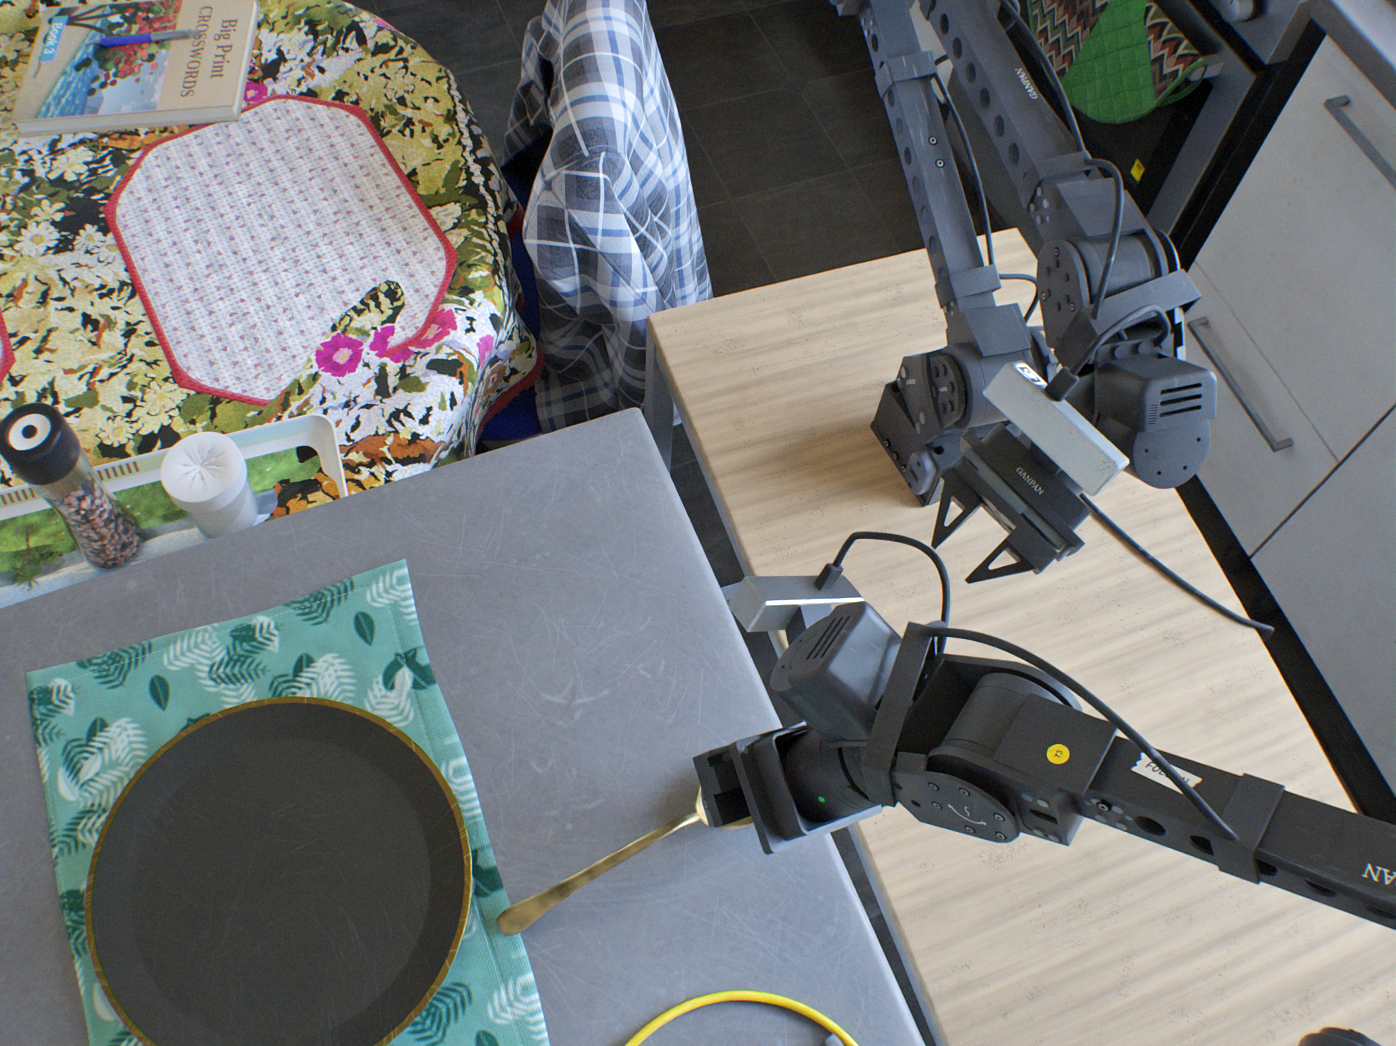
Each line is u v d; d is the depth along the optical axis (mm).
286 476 1115
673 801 844
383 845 809
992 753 573
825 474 1080
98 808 810
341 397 1163
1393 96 1268
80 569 1055
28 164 1289
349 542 922
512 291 1331
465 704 867
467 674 878
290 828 810
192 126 1328
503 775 844
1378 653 1607
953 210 957
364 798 823
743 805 726
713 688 886
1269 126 1623
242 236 1253
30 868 787
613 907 806
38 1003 746
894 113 983
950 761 584
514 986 776
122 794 802
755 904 813
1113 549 1063
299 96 1358
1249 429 1734
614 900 808
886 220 2333
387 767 834
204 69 1339
